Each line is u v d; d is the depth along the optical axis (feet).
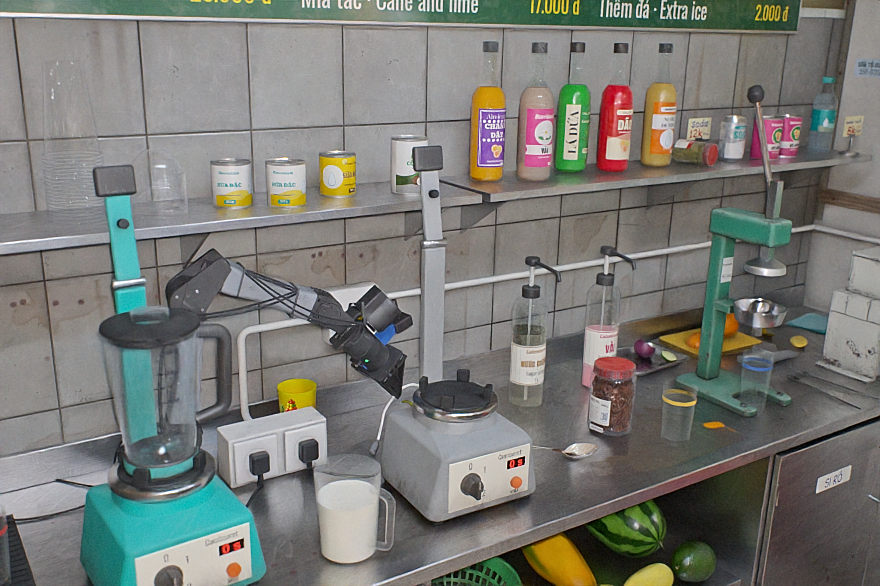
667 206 7.896
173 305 4.926
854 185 8.708
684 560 6.552
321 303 5.305
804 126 8.654
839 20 8.515
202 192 5.553
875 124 8.435
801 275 9.289
